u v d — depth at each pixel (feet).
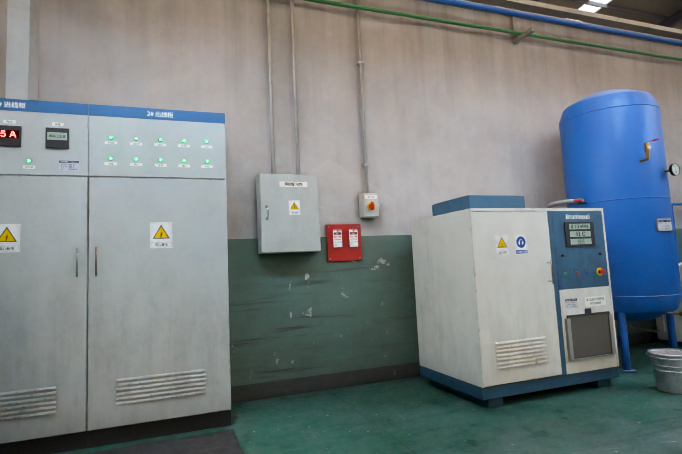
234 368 11.197
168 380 9.111
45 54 10.531
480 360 9.791
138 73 11.180
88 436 8.654
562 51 16.098
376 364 12.464
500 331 10.023
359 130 13.058
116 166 9.213
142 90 11.169
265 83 12.256
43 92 10.433
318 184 12.458
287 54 12.561
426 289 11.805
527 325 10.286
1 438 8.095
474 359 9.982
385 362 12.560
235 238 11.544
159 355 9.104
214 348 9.471
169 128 9.642
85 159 9.035
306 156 12.427
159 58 11.389
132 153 9.342
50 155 8.835
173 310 9.282
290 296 11.861
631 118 12.610
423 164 13.659
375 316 12.607
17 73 9.142
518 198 11.419
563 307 10.695
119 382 8.815
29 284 8.488
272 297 11.700
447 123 14.112
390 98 13.519
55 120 8.930
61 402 8.459
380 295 12.726
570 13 15.712
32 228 8.601
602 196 12.776
